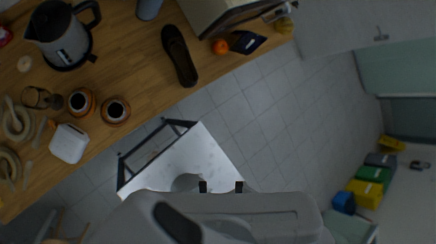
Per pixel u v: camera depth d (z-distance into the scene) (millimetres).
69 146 480
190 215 178
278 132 2113
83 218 1301
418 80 2053
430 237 1582
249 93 1920
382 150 3503
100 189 1370
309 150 2370
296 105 2216
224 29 712
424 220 1838
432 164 2427
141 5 526
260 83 1971
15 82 444
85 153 579
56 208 1196
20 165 458
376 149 3445
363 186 2682
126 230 86
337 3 1495
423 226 1782
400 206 2312
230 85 1824
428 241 1563
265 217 174
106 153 1387
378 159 2935
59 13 336
